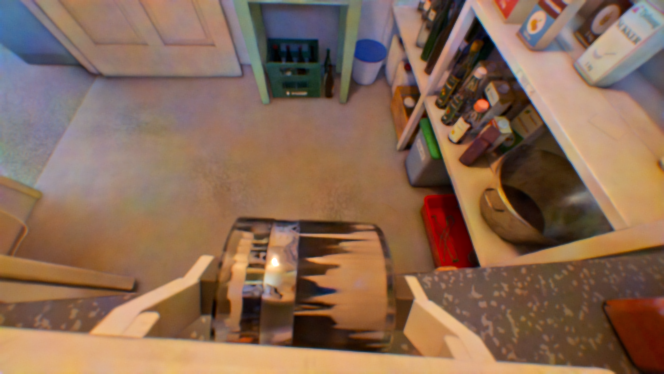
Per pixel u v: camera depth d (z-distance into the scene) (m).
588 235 0.649
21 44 1.468
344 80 1.429
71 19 1.264
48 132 1.346
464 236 1.204
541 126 0.778
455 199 1.204
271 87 1.500
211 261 0.101
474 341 0.081
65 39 1.379
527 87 0.559
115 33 1.346
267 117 1.496
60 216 1.131
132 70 1.544
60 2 1.200
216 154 1.345
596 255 0.437
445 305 0.226
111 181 1.230
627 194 0.419
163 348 0.057
